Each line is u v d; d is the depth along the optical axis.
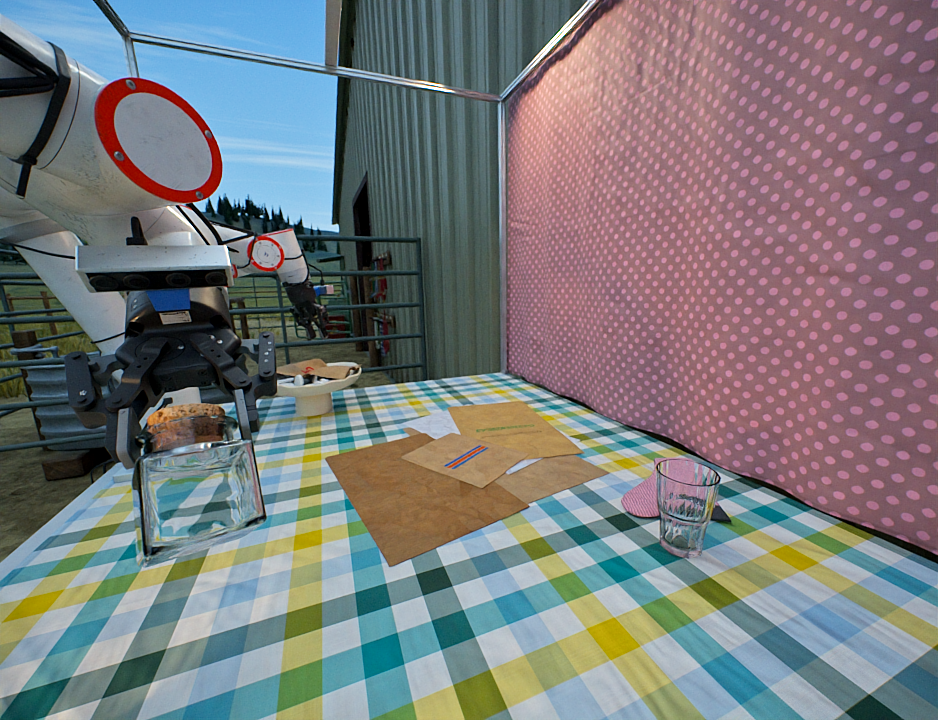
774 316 0.648
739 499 0.636
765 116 0.629
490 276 1.943
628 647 0.382
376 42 3.882
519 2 1.466
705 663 0.364
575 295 1.164
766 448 0.682
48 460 2.386
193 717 0.328
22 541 1.819
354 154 5.918
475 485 0.692
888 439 0.531
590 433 0.932
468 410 1.119
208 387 2.567
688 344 0.812
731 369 0.714
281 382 1.053
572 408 1.123
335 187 8.224
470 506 0.631
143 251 0.281
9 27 0.212
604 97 0.953
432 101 2.516
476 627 0.408
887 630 0.394
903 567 0.479
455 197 2.351
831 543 0.525
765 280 0.653
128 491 0.706
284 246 1.003
